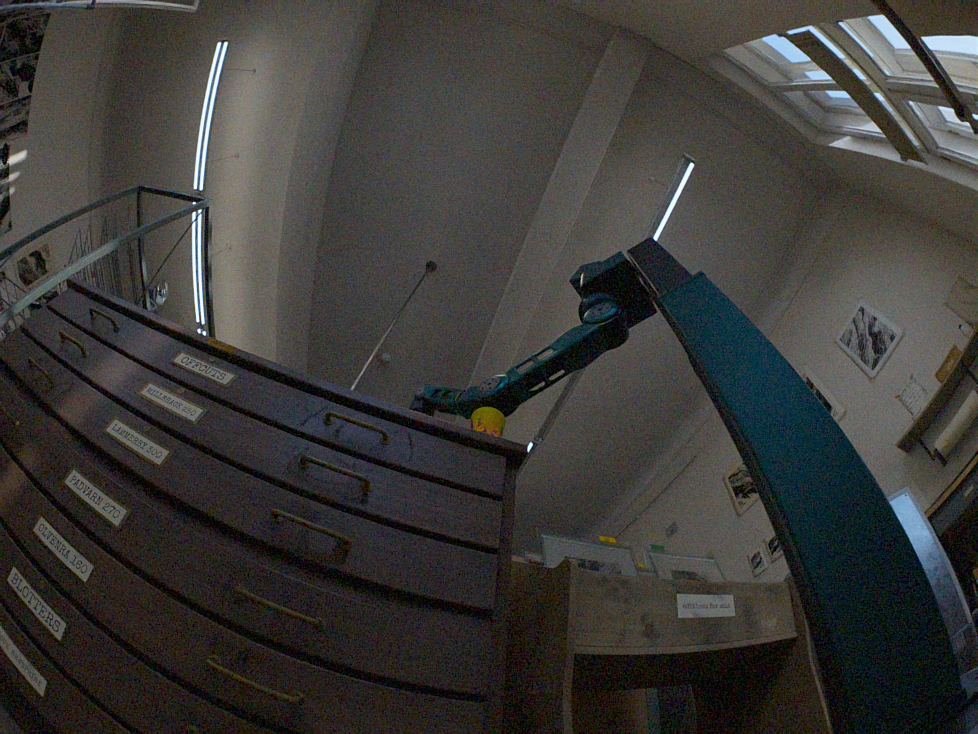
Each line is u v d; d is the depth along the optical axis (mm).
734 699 757
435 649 404
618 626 650
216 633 299
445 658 398
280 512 444
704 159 2892
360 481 576
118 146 2657
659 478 4824
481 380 4030
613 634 635
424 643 406
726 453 3740
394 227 3456
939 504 950
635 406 4498
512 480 717
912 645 118
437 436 729
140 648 221
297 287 3516
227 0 1916
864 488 250
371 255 3622
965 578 795
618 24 2073
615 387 4357
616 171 3056
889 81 854
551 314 3894
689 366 4139
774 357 440
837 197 2735
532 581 833
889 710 92
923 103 751
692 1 1264
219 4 1921
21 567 153
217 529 420
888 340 2051
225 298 3938
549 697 529
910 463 1610
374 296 3875
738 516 3208
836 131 1927
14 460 246
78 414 385
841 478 276
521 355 4187
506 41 2456
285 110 2761
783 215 3063
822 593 218
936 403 1413
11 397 289
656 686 906
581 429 4742
